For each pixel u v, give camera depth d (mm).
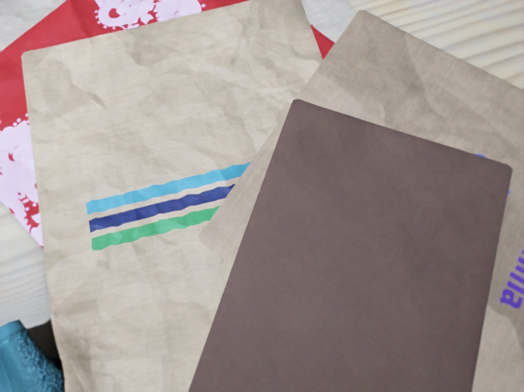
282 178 414
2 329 337
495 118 432
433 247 391
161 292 387
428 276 383
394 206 403
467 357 362
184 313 381
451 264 386
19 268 403
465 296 378
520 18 469
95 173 426
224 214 406
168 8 487
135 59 466
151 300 386
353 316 373
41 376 336
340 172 415
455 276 383
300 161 419
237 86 451
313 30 470
